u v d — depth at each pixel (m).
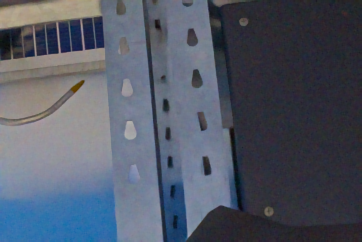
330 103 0.726
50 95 1.206
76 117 1.184
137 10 0.787
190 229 0.695
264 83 0.746
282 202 0.700
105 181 1.138
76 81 1.206
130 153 0.733
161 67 1.165
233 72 0.756
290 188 0.704
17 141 1.187
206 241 0.068
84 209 1.128
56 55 1.205
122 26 0.783
